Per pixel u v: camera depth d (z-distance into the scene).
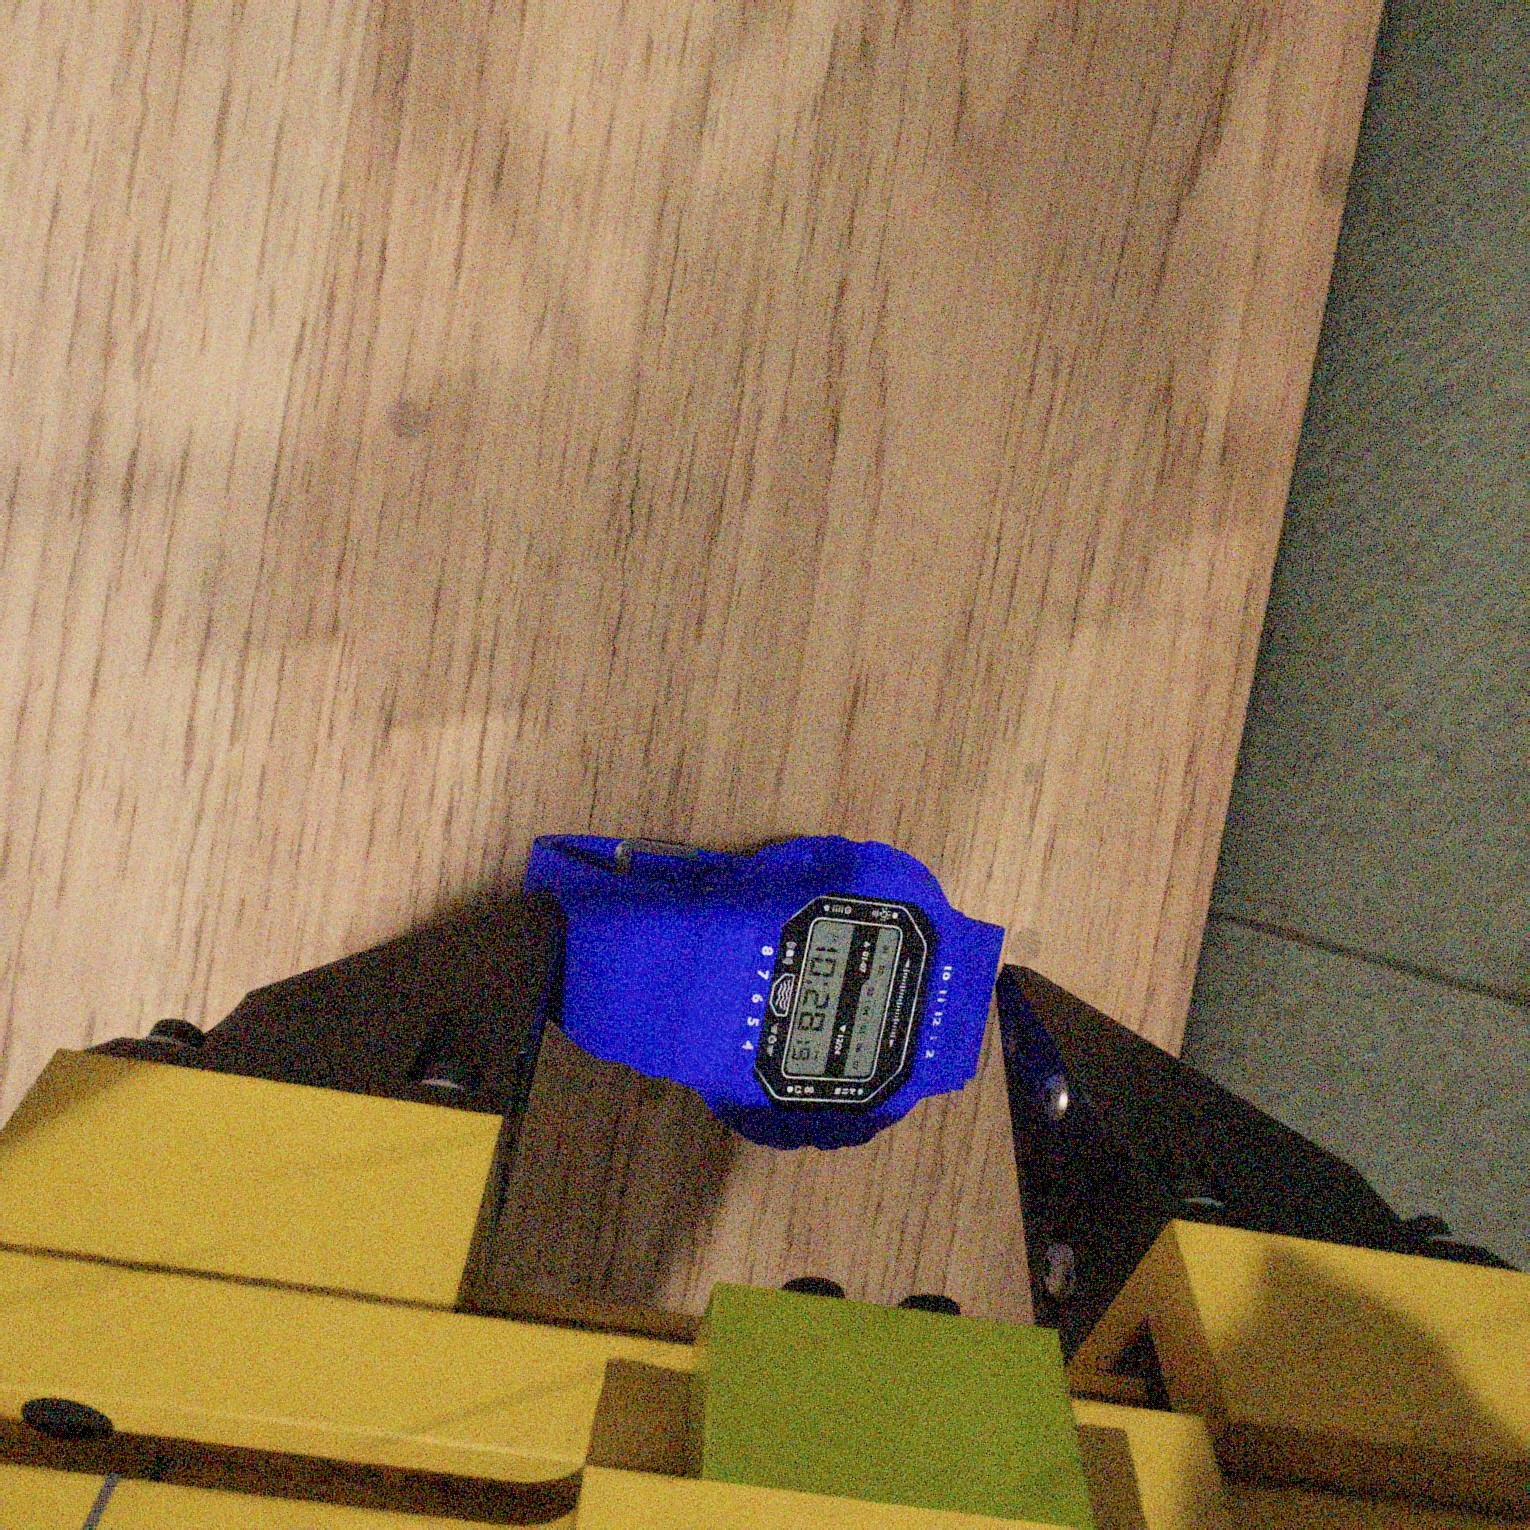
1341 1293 0.114
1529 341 0.246
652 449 0.214
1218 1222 0.121
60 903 0.180
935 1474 0.081
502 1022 0.132
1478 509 0.251
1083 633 0.264
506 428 0.202
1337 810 0.270
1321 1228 0.123
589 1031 0.155
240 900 0.191
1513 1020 0.229
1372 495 0.274
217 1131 0.104
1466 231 0.263
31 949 0.179
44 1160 0.099
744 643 0.227
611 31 0.203
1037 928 0.268
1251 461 0.282
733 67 0.213
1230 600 0.283
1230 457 0.278
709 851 0.227
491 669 0.205
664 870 0.221
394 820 0.201
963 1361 0.089
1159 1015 0.288
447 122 0.192
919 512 0.241
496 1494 0.092
